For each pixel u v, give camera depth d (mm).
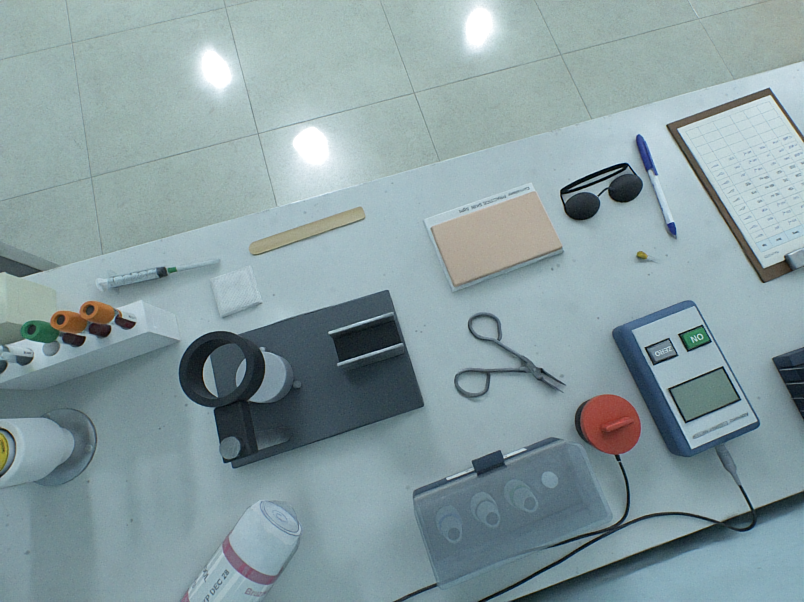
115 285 465
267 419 427
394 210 500
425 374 454
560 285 480
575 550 412
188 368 315
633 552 414
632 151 524
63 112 1450
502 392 450
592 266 486
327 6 1575
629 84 1505
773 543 393
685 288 481
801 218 499
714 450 438
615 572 431
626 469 433
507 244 479
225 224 494
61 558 407
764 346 466
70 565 405
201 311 468
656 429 443
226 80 1490
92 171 1396
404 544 413
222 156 1415
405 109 1469
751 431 443
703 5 1597
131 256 483
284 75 1497
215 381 436
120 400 443
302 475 428
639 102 1487
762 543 399
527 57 1529
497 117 1465
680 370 425
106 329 396
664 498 426
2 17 1545
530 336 465
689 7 1594
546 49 1538
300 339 447
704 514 423
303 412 429
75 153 1412
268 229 493
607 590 404
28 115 1446
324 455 432
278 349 444
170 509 418
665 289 480
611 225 499
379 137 1440
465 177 512
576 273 484
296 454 432
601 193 495
